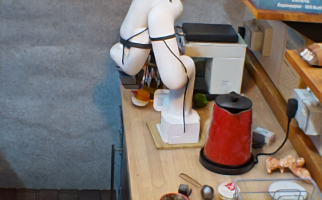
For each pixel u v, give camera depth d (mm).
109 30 2900
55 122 3117
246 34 2510
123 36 1943
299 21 1629
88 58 2976
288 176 1858
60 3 2785
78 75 3017
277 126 2177
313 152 1898
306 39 1956
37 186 3282
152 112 2215
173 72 1825
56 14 2822
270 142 2038
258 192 1644
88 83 3044
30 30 2857
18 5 2761
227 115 1784
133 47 1912
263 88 2413
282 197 1734
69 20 2856
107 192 3317
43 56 2937
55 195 3241
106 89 3070
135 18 1899
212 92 2321
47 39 2898
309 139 1980
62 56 2950
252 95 2420
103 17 2857
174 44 1798
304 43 1974
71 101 3085
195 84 2361
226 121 1794
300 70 1460
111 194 2251
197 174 1838
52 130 3133
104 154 3229
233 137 1805
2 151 3172
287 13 1616
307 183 1825
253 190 1773
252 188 1783
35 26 2852
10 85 3006
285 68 2175
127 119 2149
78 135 3158
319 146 1909
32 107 3077
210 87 2313
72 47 2940
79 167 3253
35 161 3208
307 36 1736
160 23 1775
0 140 3135
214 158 1848
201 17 2910
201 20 2918
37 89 3034
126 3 2820
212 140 1842
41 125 3117
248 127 1820
